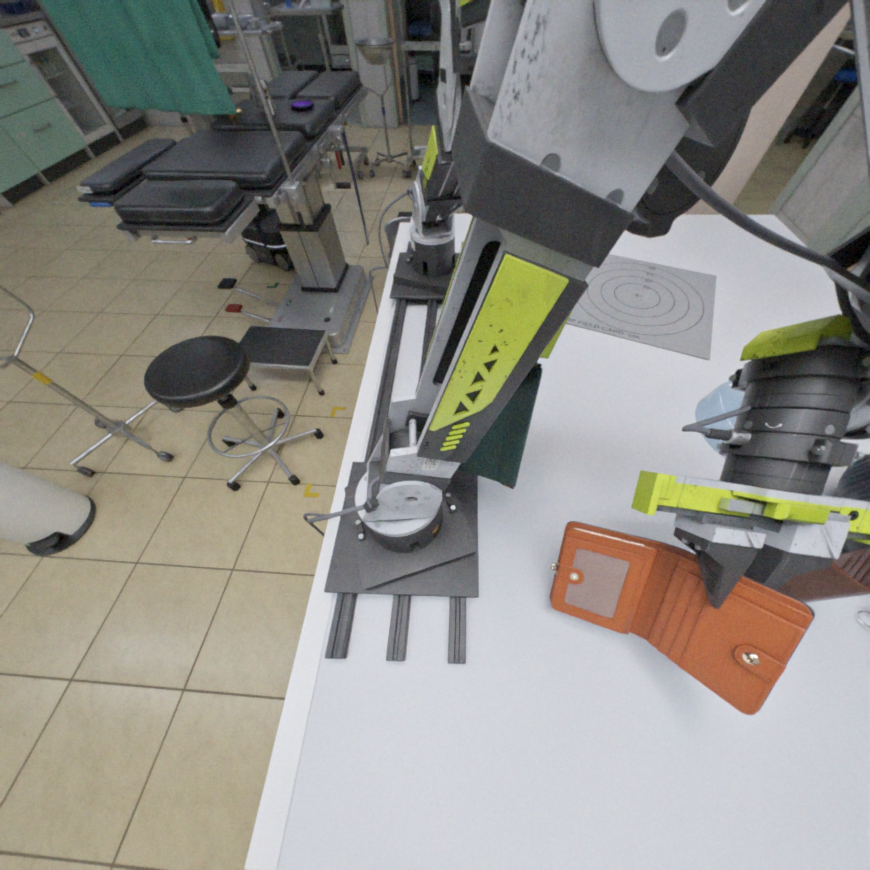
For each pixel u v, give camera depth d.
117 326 2.056
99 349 1.944
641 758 0.308
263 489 1.447
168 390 1.005
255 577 1.251
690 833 0.283
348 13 3.317
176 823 0.908
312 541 1.322
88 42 0.921
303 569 1.264
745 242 0.801
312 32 5.188
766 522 0.235
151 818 0.913
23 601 1.214
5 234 2.701
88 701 1.054
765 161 3.356
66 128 3.305
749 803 0.292
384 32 3.404
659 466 0.473
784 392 0.209
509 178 0.092
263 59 3.628
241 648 1.127
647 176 0.095
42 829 0.904
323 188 3.117
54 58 3.286
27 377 1.827
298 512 1.388
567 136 0.086
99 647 1.133
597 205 0.099
